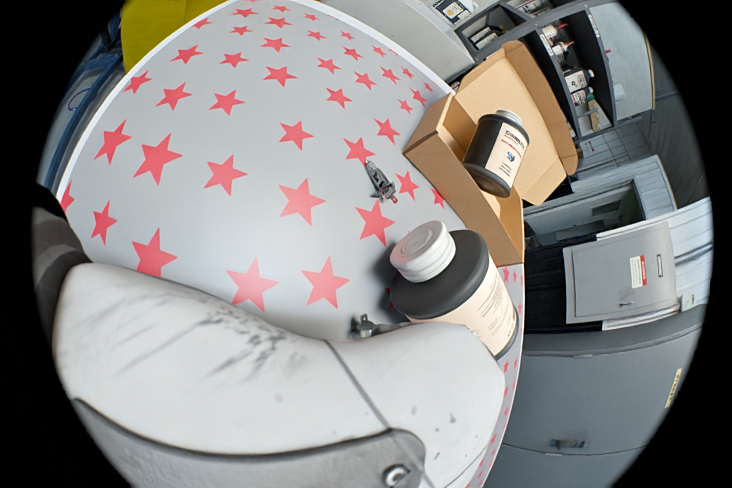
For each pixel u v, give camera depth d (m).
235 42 0.129
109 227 0.061
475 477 0.230
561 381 0.372
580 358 0.348
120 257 0.066
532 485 0.201
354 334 0.150
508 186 0.240
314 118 0.175
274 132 0.150
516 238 0.322
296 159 0.158
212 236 0.113
